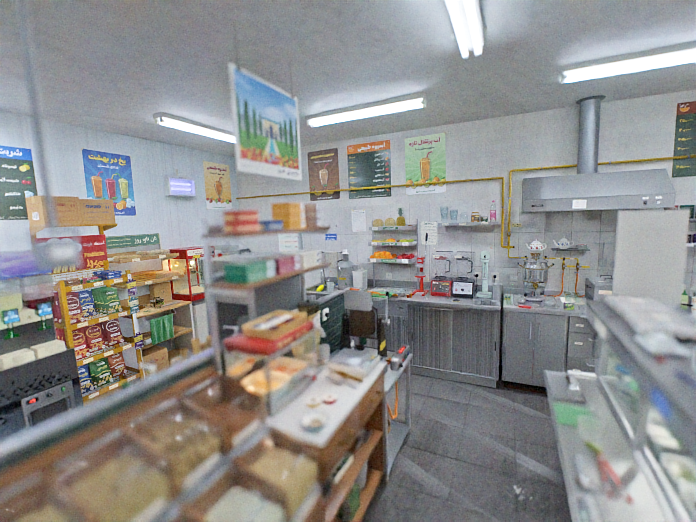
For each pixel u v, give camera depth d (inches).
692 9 66.94
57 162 125.41
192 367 59.54
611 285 118.01
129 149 149.81
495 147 143.93
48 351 100.12
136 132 144.38
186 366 58.34
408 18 68.46
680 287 76.21
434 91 109.99
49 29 66.45
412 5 64.18
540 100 121.84
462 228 154.41
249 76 71.94
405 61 87.80
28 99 101.83
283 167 83.79
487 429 109.25
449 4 58.99
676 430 38.04
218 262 83.22
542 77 100.80
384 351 102.71
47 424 41.57
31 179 118.30
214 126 140.66
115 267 145.77
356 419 68.06
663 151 119.71
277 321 68.66
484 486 86.16
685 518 43.75
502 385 136.95
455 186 153.42
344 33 73.32
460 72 95.71
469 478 89.05
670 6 65.90
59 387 102.49
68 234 129.40
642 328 57.72
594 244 132.80
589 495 47.40
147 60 81.54
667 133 118.52
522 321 126.55
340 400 66.59
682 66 94.61
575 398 75.97
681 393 39.94
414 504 81.62
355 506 74.54
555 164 135.11
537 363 126.20
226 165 202.29
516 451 98.47
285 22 68.32
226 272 62.53
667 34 76.78
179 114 123.25
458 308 136.40
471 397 128.92
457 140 150.30
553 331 122.34
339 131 156.86
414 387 138.25
